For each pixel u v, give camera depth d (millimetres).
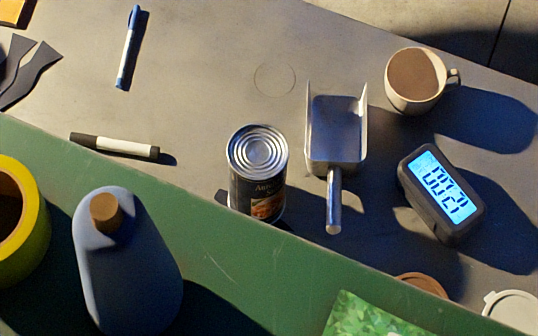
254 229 845
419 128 1377
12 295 822
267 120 1390
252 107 1401
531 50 2467
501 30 2500
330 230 1250
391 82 1393
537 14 2520
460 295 1258
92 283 717
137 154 1360
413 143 1366
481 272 1272
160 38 1464
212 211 854
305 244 836
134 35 1468
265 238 840
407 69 1400
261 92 1413
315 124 1383
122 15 1486
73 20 1484
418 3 2547
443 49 2476
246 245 838
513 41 2482
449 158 1353
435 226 1278
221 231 844
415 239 1297
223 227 846
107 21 1481
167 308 772
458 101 1397
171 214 854
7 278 812
